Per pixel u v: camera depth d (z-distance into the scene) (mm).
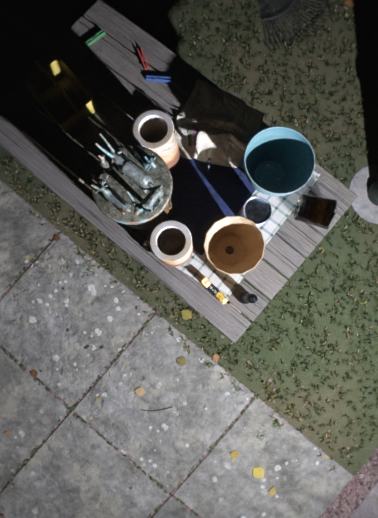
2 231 1826
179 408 1745
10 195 1842
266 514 1699
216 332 1777
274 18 1914
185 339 1773
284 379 1755
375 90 1875
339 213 1100
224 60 1886
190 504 1707
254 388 1753
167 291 1796
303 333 1773
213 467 1721
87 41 1137
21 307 1793
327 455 1725
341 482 1709
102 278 1802
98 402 1751
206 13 1920
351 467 1716
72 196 1105
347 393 1747
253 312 1071
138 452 1729
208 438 1732
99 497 1712
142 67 1138
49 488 1717
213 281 1078
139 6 1922
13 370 1767
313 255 1805
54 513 1707
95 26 1152
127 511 1705
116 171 856
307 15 1915
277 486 1710
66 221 1817
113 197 803
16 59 1905
